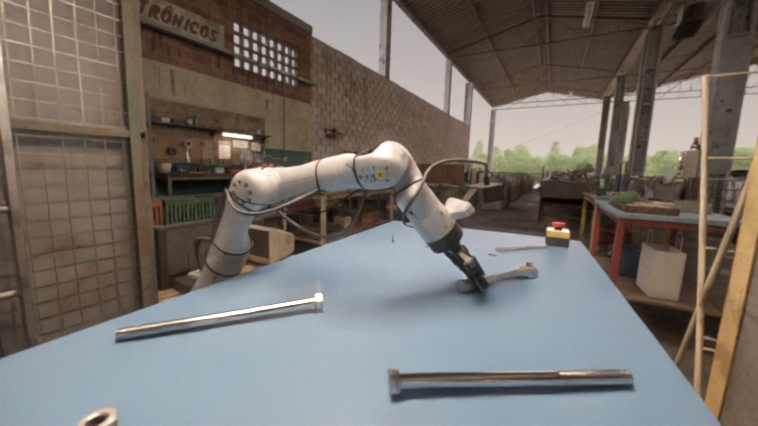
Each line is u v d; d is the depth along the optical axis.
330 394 0.331
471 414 0.309
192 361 0.379
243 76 5.504
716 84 6.067
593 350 0.427
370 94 9.194
